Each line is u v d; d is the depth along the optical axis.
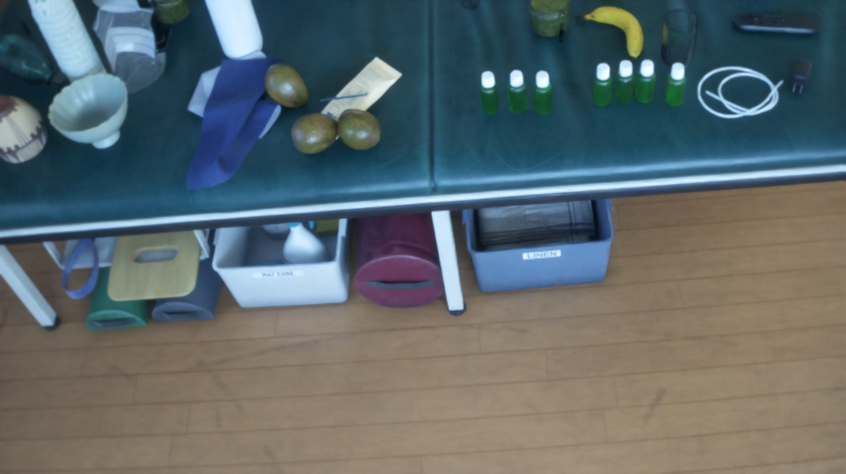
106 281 2.114
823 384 1.893
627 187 1.698
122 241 2.042
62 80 1.763
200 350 2.068
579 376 1.955
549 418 1.901
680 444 1.840
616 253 2.145
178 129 1.794
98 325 2.099
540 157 1.674
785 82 1.741
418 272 1.987
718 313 2.022
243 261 2.188
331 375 2.003
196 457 1.903
